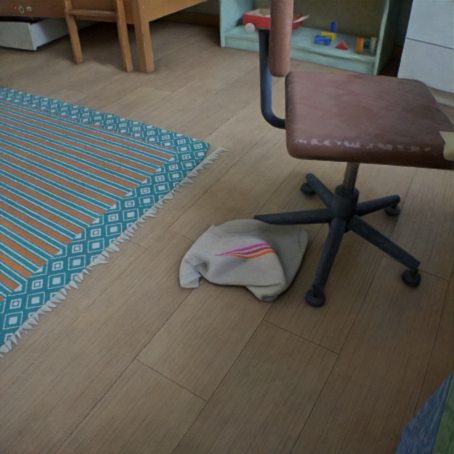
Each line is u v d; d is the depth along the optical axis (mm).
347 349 864
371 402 770
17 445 714
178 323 930
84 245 1115
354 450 702
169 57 2246
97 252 1094
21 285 1013
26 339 898
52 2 2105
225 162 1412
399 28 2094
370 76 937
